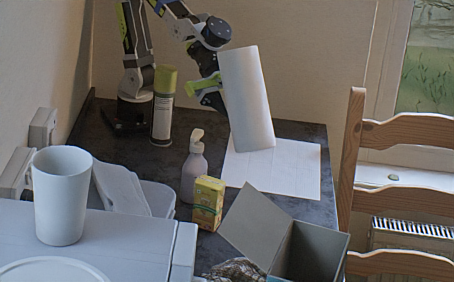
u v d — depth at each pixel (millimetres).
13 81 1630
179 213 2012
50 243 1358
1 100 1561
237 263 1705
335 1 2341
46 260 1189
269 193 2115
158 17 2419
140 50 2318
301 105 2456
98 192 1690
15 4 1584
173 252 1371
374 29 2475
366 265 2403
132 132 2336
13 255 1335
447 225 2527
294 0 2354
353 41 2373
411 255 2383
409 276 2493
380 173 2564
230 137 2354
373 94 2542
